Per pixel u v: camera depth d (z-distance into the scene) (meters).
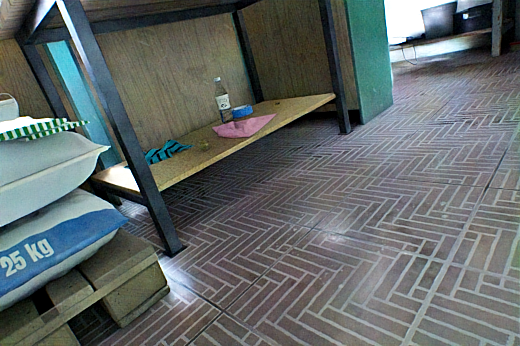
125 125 0.829
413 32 3.256
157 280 0.772
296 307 0.648
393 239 0.764
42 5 0.817
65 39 1.207
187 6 1.474
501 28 2.315
